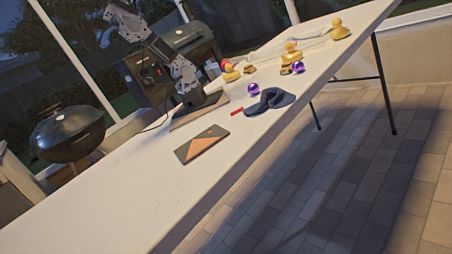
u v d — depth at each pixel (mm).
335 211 1203
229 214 1494
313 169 1516
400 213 1060
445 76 1675
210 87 1233
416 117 1520
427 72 1730
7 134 7477
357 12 1261
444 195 1046
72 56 2381
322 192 1336
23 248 626
